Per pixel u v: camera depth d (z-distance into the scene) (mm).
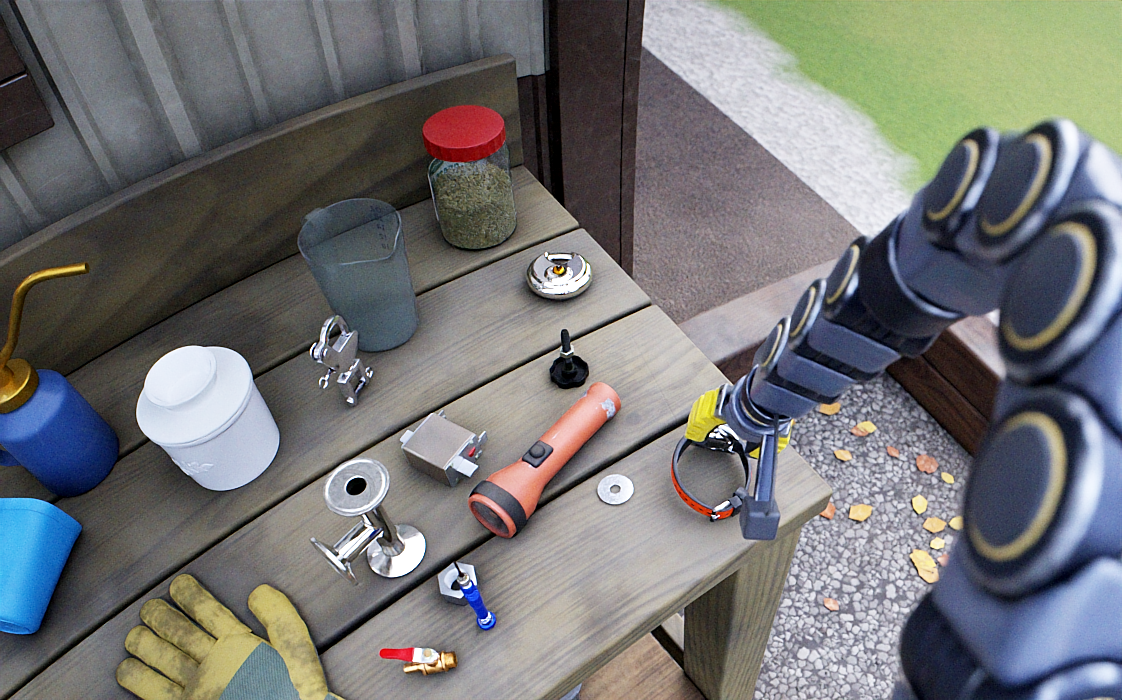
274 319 526
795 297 1524
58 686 362
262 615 447
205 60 367
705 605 845
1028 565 167
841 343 363
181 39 338
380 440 544
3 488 371
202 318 494
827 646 1557
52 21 246
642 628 594
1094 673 178
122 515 420
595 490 606
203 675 412
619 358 660
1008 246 202
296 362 525
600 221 885
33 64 255
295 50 425
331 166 515
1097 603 170
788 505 675
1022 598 174
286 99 453
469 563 540
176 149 395
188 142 397
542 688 532
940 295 288
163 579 429
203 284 487
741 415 505
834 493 1702
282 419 505
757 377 459
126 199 372
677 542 619
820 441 1740
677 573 610
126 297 427
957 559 199
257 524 472
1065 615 168
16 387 316
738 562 654
